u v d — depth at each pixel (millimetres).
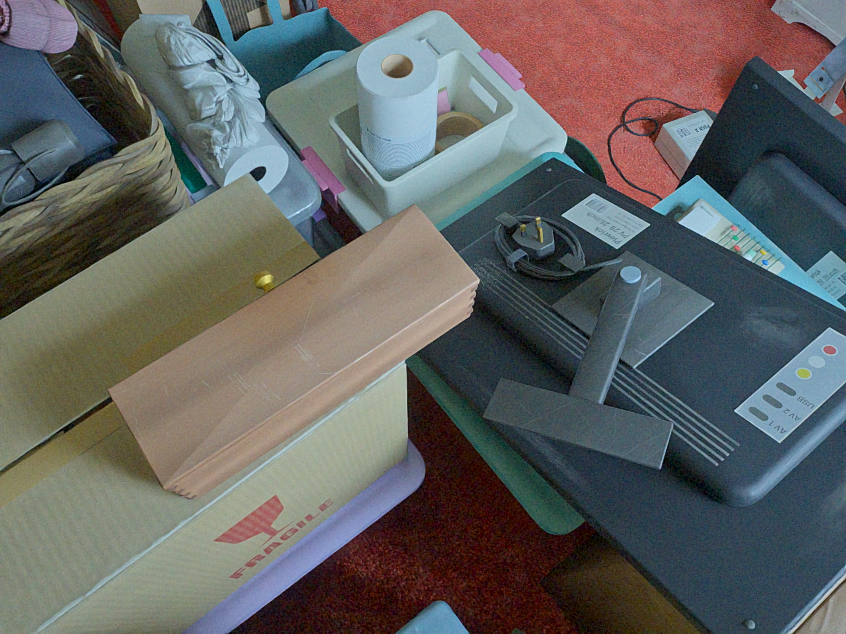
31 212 657
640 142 1640
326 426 554
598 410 630
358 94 909
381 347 495
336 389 510
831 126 887
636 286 727
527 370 786
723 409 666
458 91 1136
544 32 1780
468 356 819
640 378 710
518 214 926
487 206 1000
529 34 1775
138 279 586
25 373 550
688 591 591
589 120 1663
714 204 1092
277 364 484
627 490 664
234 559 700
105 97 864
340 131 1001
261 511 625
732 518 625
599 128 1654
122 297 579
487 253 887
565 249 861
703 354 713
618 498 661
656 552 619
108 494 513
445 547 1247
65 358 555
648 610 767
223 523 573
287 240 604
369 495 895
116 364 554
